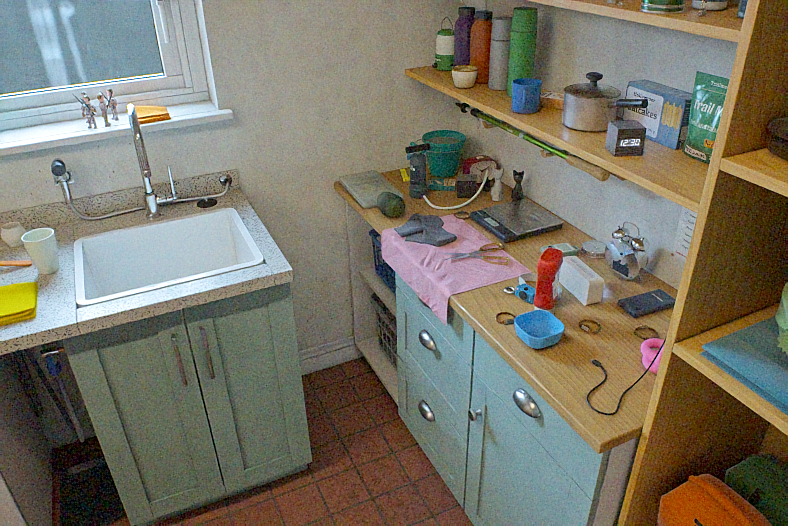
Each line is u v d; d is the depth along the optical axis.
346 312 2.610
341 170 2.297
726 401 1.249
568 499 1.334
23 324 1.457
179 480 1.884
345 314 2.612
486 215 1.948
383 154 2.343
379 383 2.586
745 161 0.873
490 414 1.602
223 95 1.989
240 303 1.687
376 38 2.124
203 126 2.006
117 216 1.967
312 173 2.251
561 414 1.248
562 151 1.756
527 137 1.874
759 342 1.015
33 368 2.122
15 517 1.679
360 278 2.500
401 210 1.969
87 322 1.472
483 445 1.682
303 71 2.066
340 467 2.201
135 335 1.593
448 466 1.960
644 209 1.645
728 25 1.052
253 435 1.930
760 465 1.305
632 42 1.547
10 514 1.668
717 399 1.226
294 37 2.003
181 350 1.669
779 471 1.273
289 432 1.983
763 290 1.111
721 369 0.994
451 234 1.868
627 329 1.456
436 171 2.274
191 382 1.729
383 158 2.351
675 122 1.402
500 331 1.461
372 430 2.354
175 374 1.696
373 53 2.144
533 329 1.454
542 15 1.834
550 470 1.376
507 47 1.834
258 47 1.968
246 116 2.052
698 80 1.328
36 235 1.658
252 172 2.150
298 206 2.287
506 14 1.991
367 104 2.222
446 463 1.970
